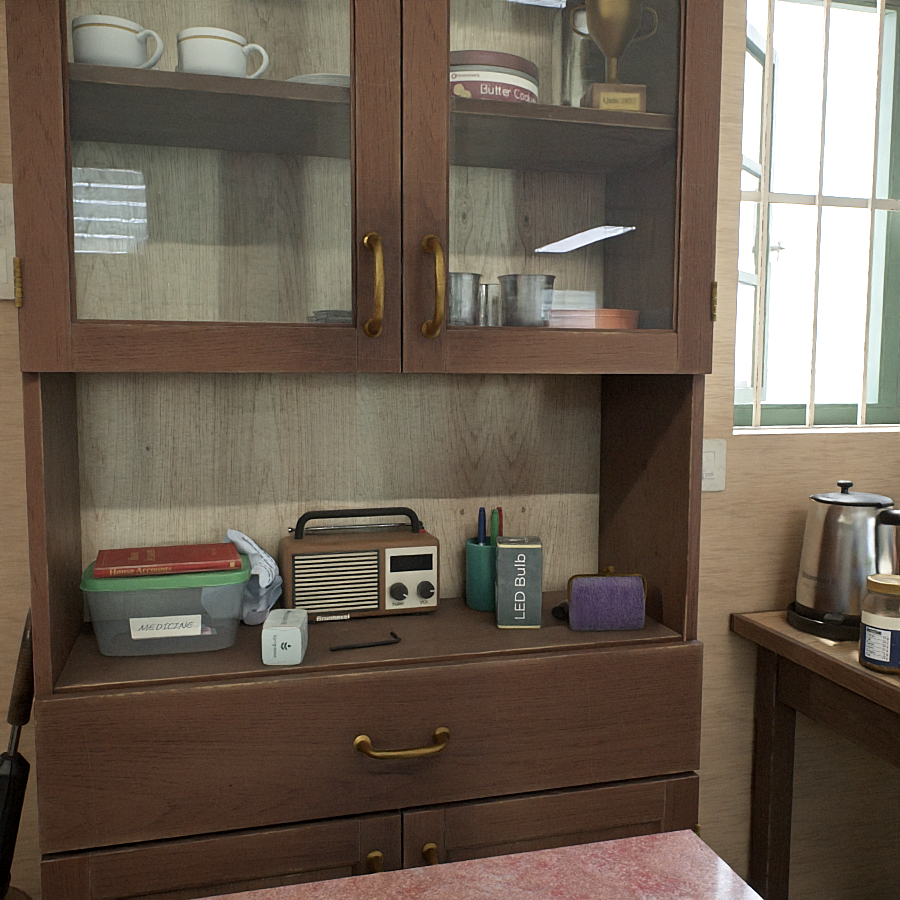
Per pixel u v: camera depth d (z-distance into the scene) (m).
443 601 1.350
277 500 1.290
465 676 1.078
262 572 1.187
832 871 1.639
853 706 1.314
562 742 1.121
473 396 1.354
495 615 1.275
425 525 1.353
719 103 1.098
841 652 1.307
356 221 0.995
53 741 0.960
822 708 1.380
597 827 1.147
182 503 1.256
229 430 1.264
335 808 1.050
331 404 1.298
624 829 1.165
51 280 0.918
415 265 1.016
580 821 1.138
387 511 1.279
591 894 0.734
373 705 1.051
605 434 1.398
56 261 0.917
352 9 0.976
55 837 0.969
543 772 1.118
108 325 0.936
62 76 0.905
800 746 1.595
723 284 1.470
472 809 1.097
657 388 1.235
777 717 1.494
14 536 1.219
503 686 1.093
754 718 1.564
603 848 0.804
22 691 1.029
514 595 1.204
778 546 1.544
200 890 1.025
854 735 1.313
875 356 1.779
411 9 0.989
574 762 1.128
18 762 1.049
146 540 1.247
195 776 1.003
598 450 1.417
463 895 0.732
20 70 0.893
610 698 1.133
